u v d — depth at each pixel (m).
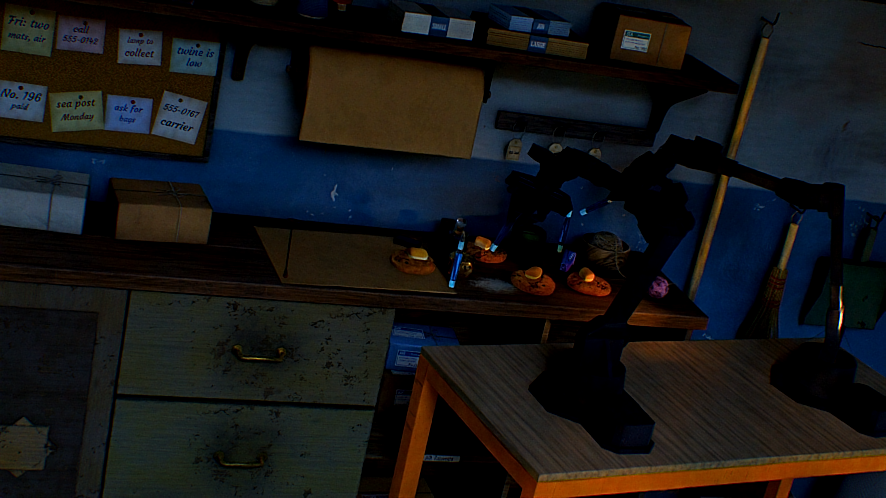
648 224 2.388
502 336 3.180
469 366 2.675
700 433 2.608
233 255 2.808
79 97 2.829
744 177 2.851
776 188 2.832
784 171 3.403
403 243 3.056
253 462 2.864
